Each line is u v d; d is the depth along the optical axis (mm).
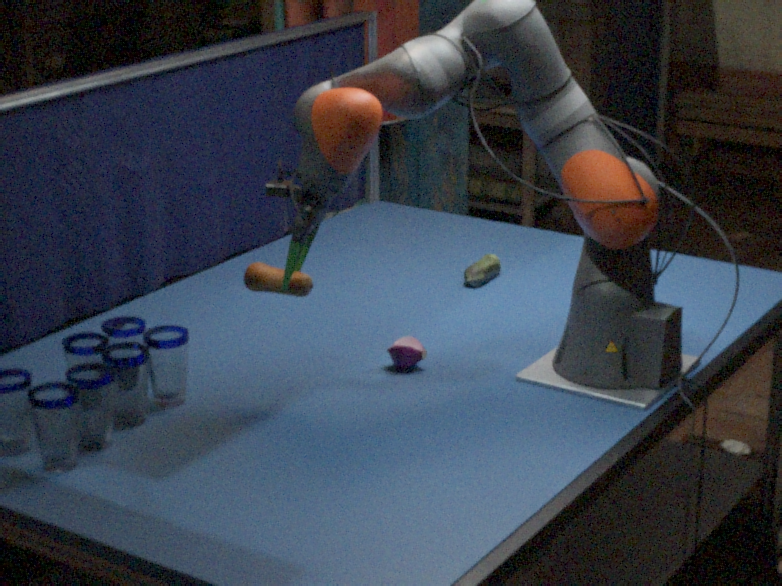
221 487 2550
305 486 2555
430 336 3236
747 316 3356
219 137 3660
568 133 2834
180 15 6995
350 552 2338
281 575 2269
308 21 4314
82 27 6046
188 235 3609
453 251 3810
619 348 2924
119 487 2547
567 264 3710
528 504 2492
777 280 3594
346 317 3348
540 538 2432
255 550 2342
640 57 7253
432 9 4869
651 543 3408
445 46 2756
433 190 5067
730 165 7407
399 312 3380
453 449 2696
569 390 2938
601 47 6243
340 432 2765
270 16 4290
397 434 2757
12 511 2468
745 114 6950
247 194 3784
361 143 2664
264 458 2659
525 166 6113
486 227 4010
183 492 2531
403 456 2668
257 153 3785
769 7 7094
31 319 3201
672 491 3656
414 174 5068
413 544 2362
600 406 2879
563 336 3012
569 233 6465
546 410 2861
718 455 3849
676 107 7476
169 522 2429
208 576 2265
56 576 3259
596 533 3454
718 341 3208
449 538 2381
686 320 3331
